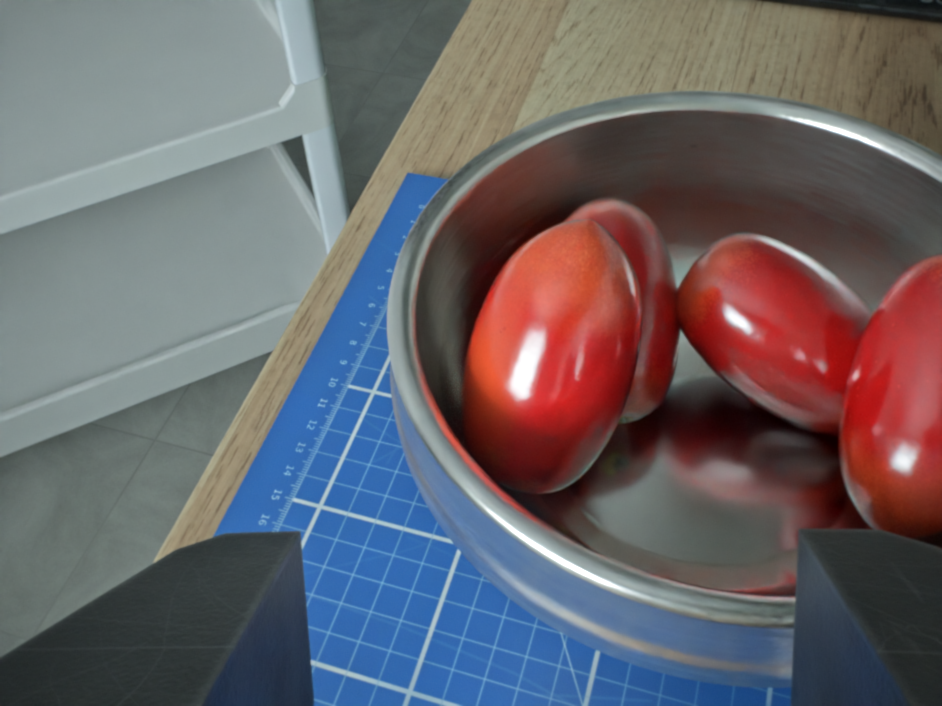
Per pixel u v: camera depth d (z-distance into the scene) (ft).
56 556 4.418
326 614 0.976
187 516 1.069
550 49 1.632
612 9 1.705
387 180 1.427
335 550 1.022
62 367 4.459
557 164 1.009
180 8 4.289
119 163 3.592
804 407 0.879
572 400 0.763
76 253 4.954
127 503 4.587
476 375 0.796
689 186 1.059
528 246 0.778
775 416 0.925
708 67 1.581
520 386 0.764
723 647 0.665
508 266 0.785
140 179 3.679
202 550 0.397
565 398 0.761
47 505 4.597
